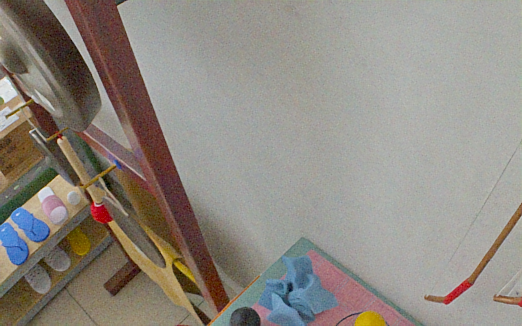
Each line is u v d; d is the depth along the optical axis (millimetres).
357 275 968
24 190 1732
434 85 469
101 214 1089
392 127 569
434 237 684
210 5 610
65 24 1027
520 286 580
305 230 983
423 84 479
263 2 538
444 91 466
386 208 717
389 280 885
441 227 654
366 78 532
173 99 941
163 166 686
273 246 1185
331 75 569
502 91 414
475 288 702
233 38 640
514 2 335
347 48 512
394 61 481
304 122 692
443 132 515
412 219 690
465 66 422
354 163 686
